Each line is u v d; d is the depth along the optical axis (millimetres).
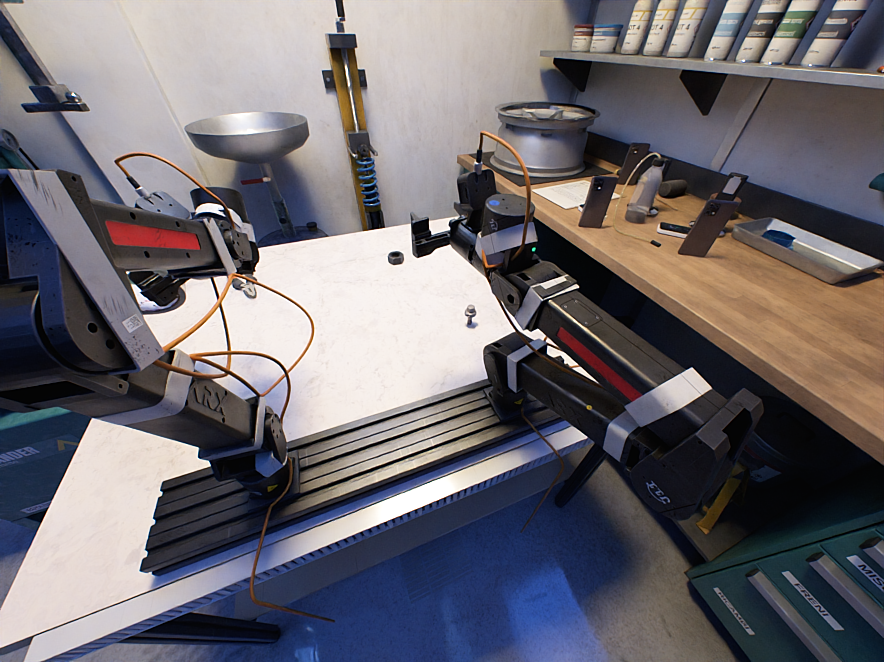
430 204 1832
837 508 739
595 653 946
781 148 1015
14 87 1010
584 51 1394
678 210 1159
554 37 1512
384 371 675
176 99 1170
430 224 1198
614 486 1302
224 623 727
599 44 1297
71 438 893
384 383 652
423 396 630
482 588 1057
